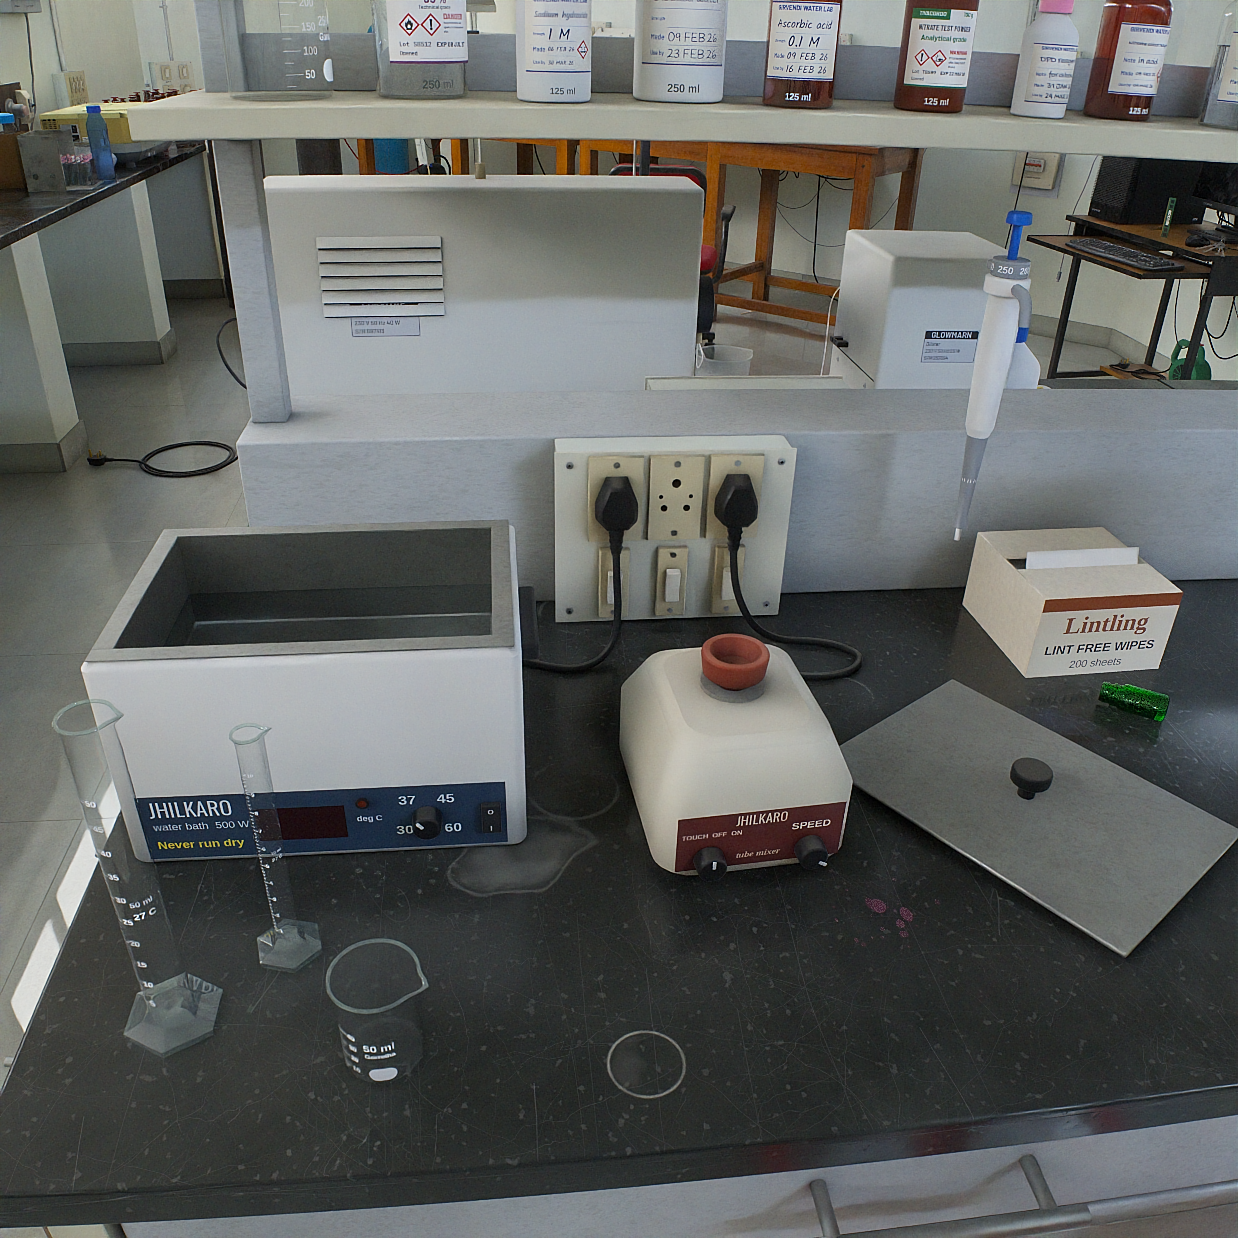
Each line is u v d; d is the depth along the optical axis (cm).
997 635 90.1
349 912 61.7
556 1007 56.2
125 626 60.6
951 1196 60.6
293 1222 54.6
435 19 66.1
